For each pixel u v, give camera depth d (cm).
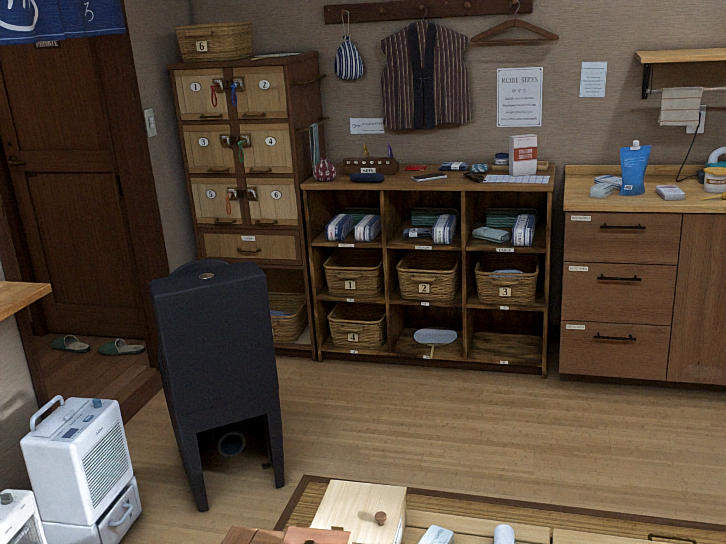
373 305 369.5
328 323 360.8
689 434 278.8
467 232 316.5
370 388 326.6
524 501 248.0
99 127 350.2
